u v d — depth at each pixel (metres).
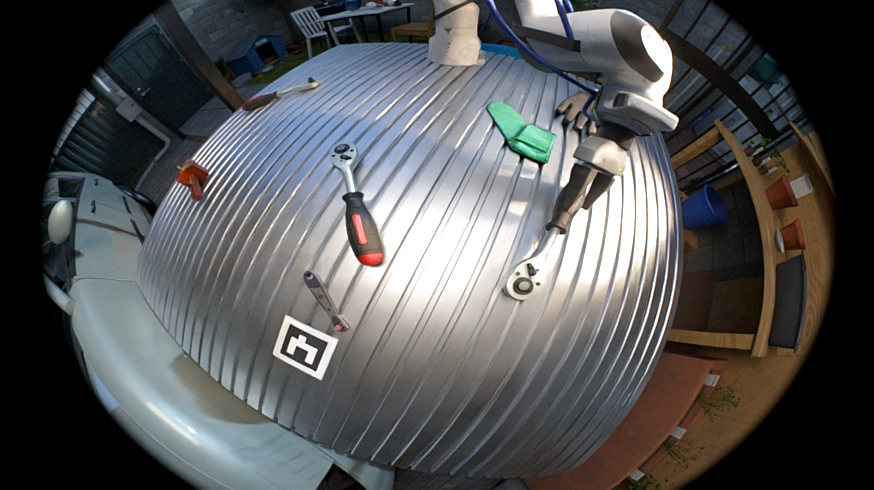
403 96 0.412
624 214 0.317
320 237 0.297
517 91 0.419
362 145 0.352
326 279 0.279
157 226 0.301
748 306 0.284
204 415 0.118
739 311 0.323
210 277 0.269
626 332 0.254
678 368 0.379
